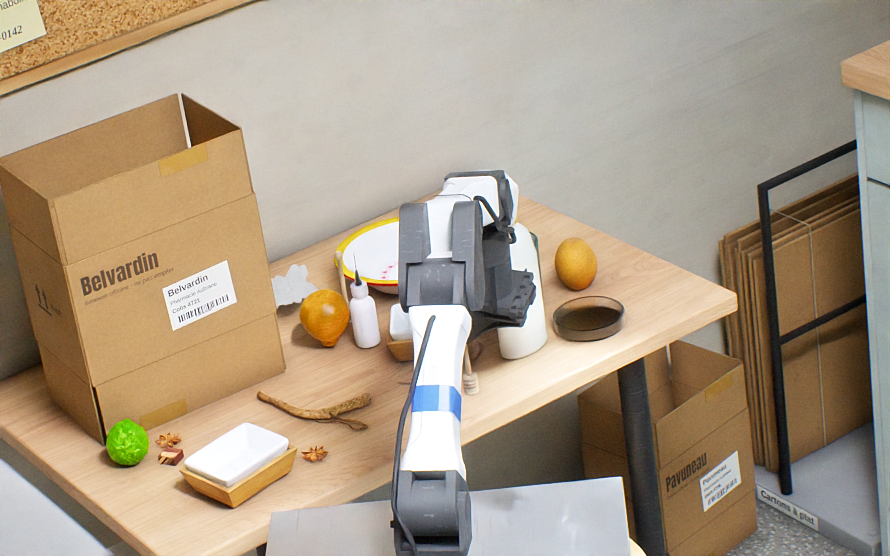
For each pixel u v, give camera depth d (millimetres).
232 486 2988
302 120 3579
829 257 4073
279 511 2912
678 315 3264
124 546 3517
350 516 2875
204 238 3170
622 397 3305
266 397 3230
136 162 3299
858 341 4177
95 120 3386
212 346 3232
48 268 3140
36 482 3516
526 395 3141
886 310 3681
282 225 3617
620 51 3877
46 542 1005
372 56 3613
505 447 4003
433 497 2622
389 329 3286
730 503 4007
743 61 4032
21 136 3330
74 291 3098
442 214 2757
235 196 3174
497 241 2977
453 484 2621
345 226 3682
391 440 3094
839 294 4114
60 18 3294
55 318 3191
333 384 3252
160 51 3410
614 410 3873
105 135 3261
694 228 4087
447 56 3690
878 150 3560
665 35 3919
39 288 3208
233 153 3151
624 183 3969
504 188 2934
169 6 3382
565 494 2840
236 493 2992
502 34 3735
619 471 3923
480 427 3111
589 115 3882
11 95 3302
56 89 3337
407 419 3135
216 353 3239
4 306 3397
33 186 3232
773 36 4052
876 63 3501
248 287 3230
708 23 3963
